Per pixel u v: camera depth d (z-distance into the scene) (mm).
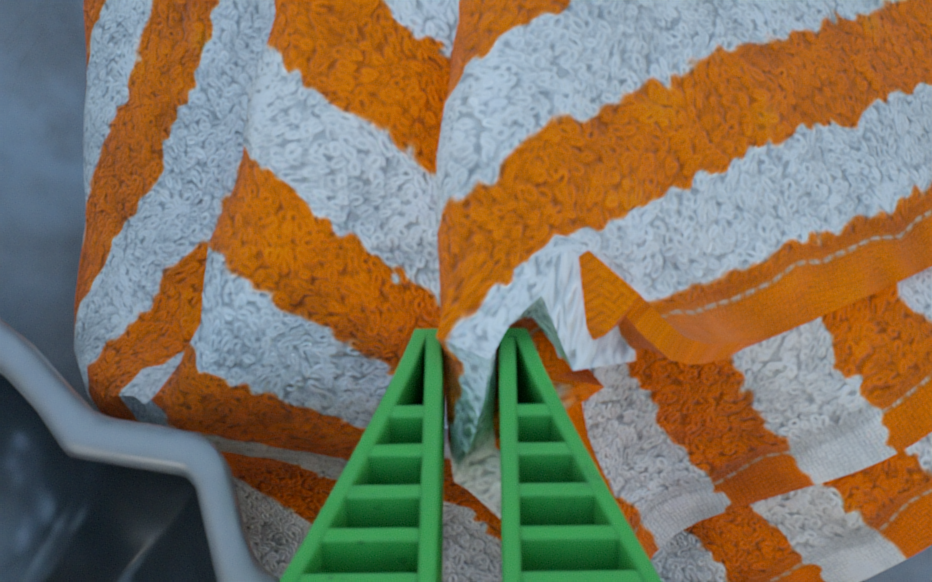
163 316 361
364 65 320
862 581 404
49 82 406
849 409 342
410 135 319
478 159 296
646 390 334
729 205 314
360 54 320
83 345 369
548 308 292
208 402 334
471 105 299
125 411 355
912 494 356
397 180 320
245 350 328
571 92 302
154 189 367
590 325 296
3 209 408
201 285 359
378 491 269
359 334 329
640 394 334
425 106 319
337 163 320
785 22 330
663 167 308
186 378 332
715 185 313
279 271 323
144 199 368
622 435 342
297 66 322
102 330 367
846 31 340
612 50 307
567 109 301
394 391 287
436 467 272
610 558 262
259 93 325
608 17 308
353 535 262
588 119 302
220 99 355
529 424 283
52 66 406
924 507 357
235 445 353
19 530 401
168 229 364
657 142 308
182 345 356
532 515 270
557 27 303
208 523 311
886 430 345
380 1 321
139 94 368
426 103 319
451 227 296
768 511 366
